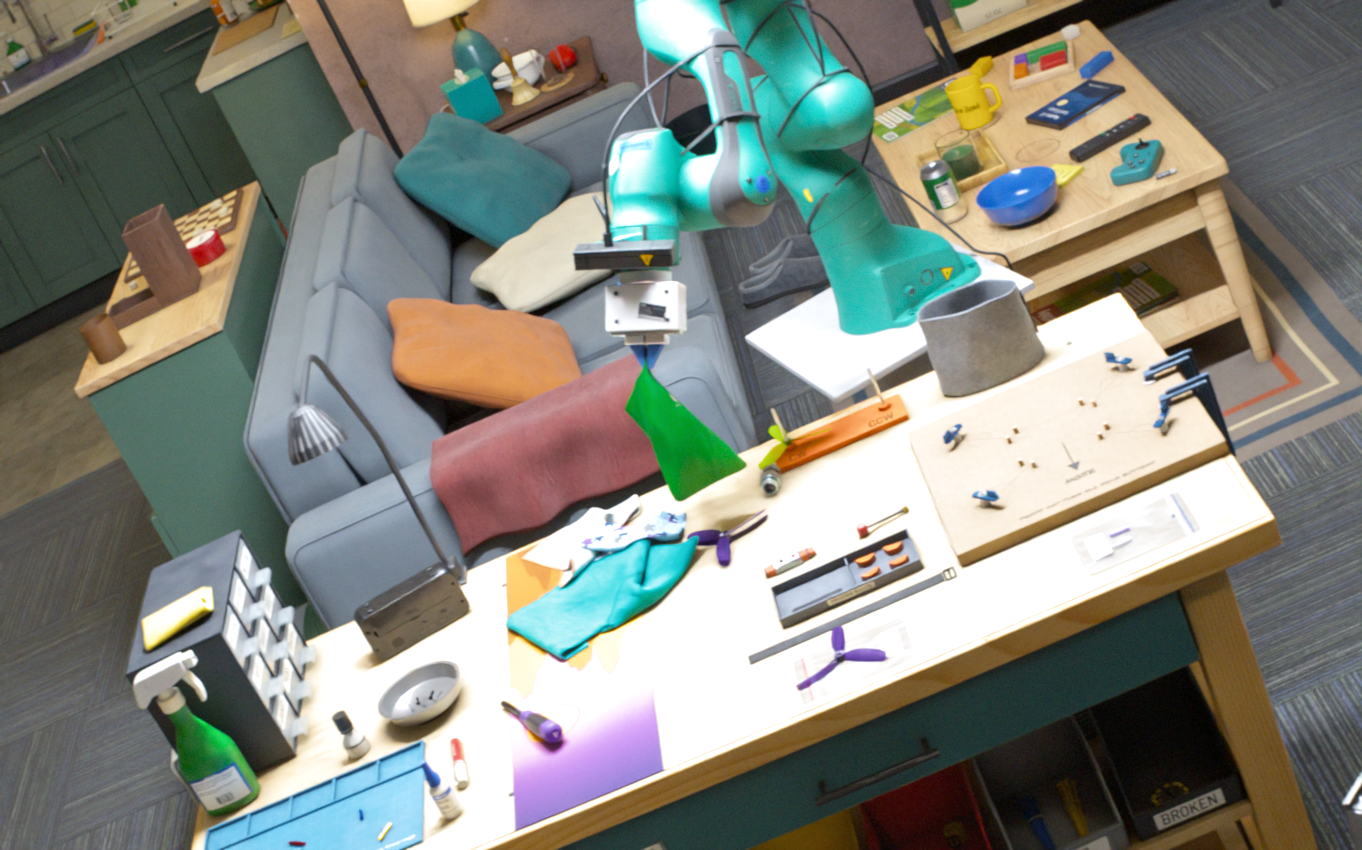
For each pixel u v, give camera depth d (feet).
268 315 16.653
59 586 20.674
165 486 15.665
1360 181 16.565
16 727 18.477
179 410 15.409
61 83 26.514
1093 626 8.437
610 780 8.630
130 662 9.640
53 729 18.128
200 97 26.809
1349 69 18.359
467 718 9.486
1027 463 9.184
